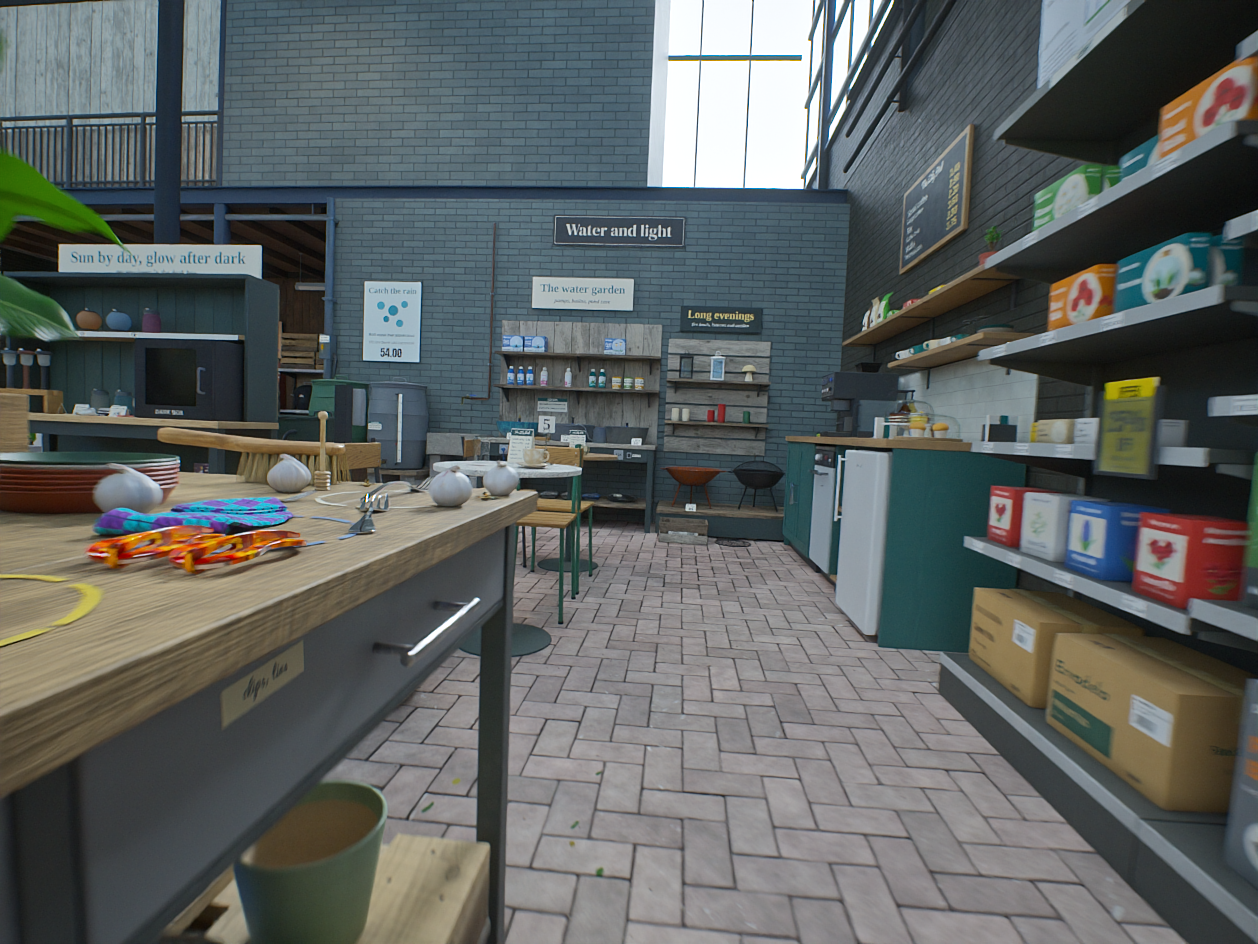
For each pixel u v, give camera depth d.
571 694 2.014
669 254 5.763
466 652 2.336
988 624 1.966
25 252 8.371
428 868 0.808
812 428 5.742
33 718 0.201
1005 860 1.276
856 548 2.823
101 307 3.431
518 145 5.976
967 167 3.162
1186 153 1.213
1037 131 1.957
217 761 0.332
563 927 1.061
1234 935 0.968
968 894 1.174
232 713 0.342
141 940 0.285
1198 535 1.212
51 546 0.421
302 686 0.408
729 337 5.760
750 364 5.738
